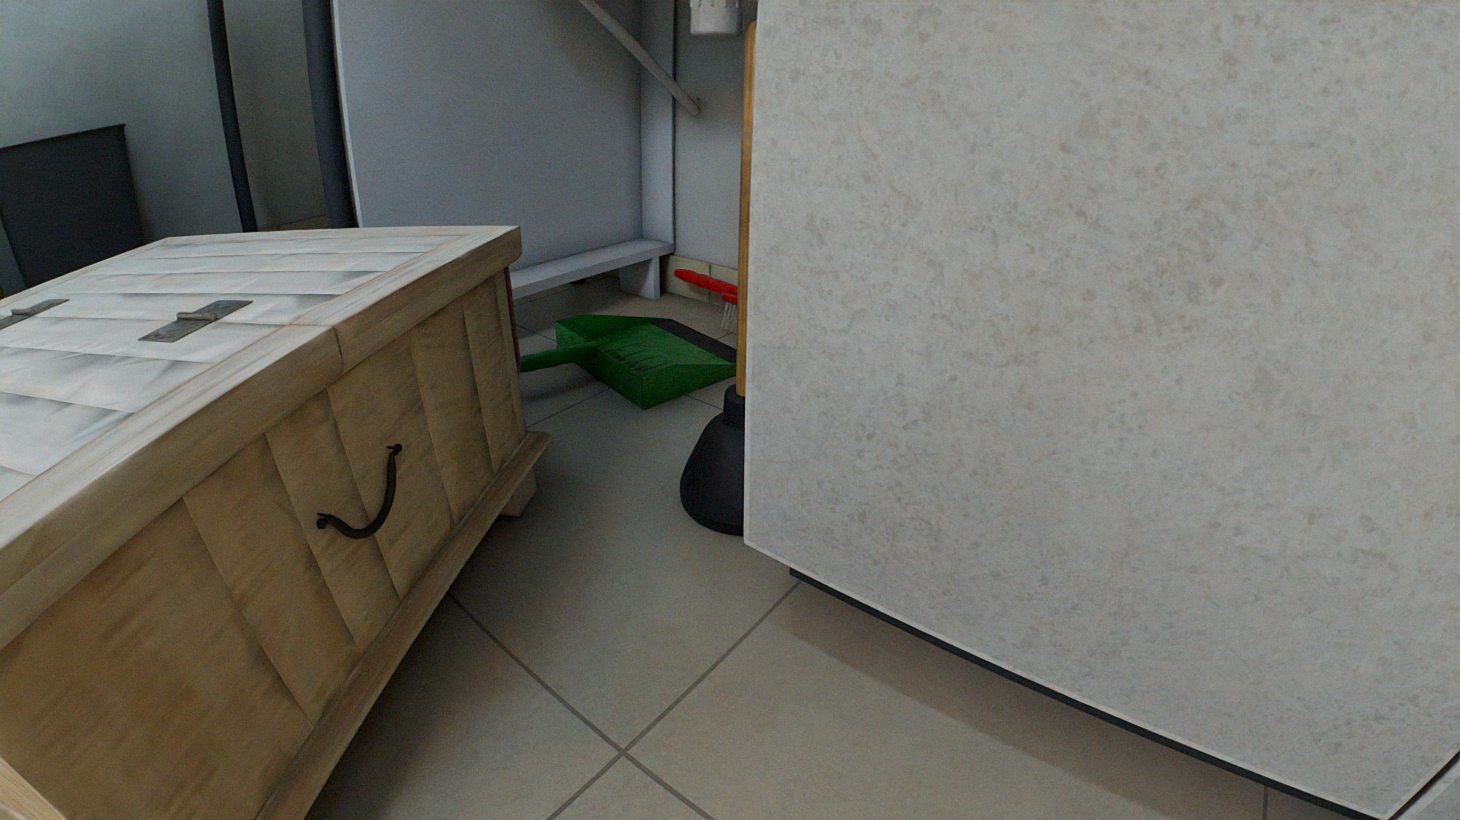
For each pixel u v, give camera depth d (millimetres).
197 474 200
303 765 256
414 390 385
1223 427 230
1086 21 206
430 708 370
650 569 520
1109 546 279
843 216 301
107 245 915
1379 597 206
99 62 915
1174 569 262
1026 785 351
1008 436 292
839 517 374
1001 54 230
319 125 702
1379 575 204
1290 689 242
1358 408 194
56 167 779
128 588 172
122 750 158
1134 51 201
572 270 956
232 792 212
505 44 796
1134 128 212
